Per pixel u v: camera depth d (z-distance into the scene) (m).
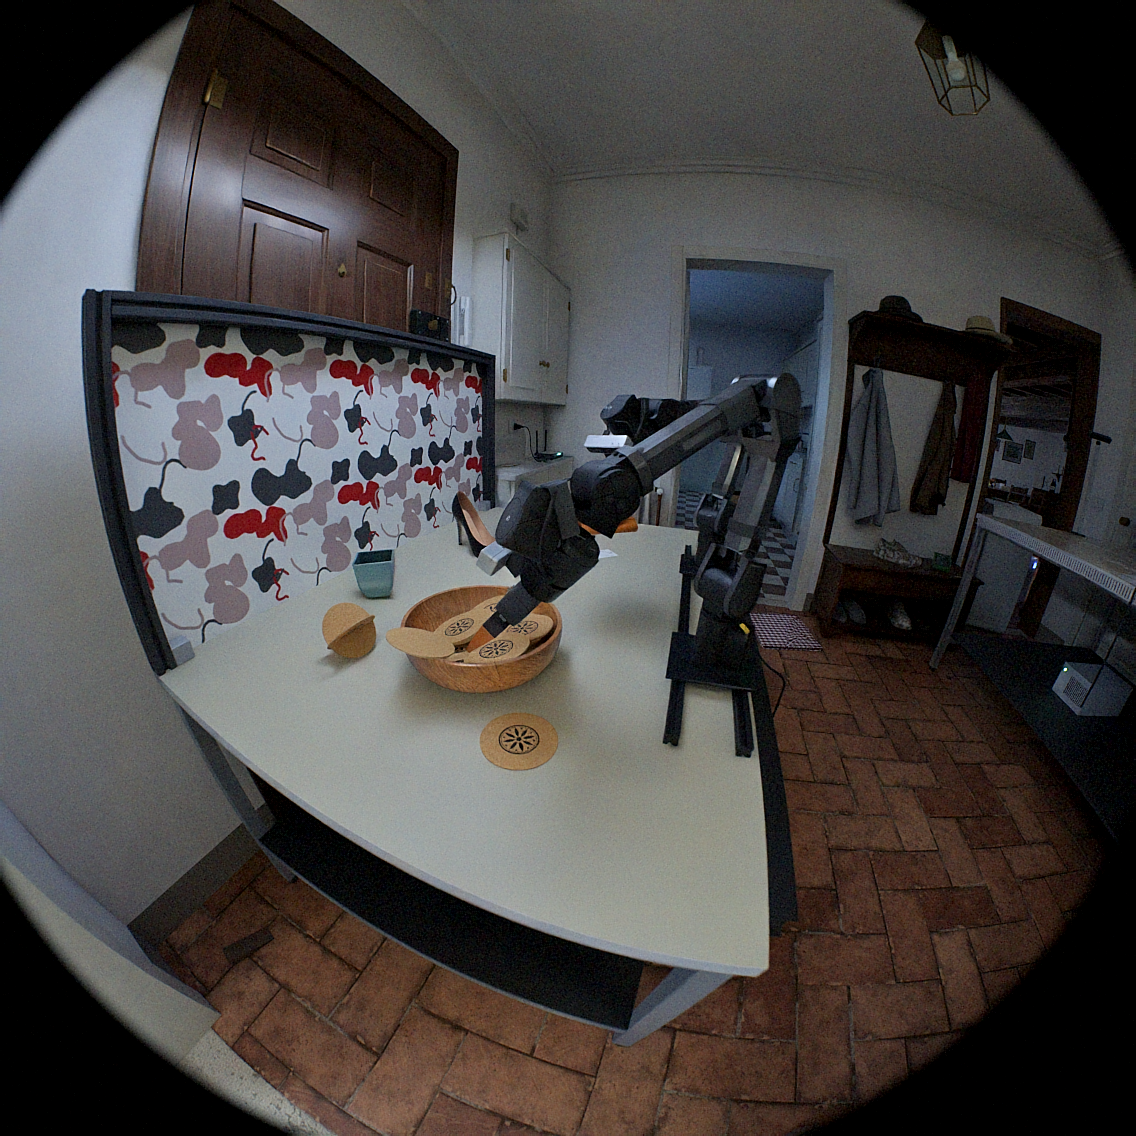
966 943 0.412
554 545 0.411
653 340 2.133
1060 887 0.384
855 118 0.973
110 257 0.357
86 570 0.435
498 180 1.474
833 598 1.891
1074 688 0.791
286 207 0.656
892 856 0.731
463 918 0.560
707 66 0.939
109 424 0.367
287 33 0.401
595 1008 0.405
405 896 0.588
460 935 0.526
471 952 0.497
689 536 1.329
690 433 0.430
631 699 0.545
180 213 0.442
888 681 1.518
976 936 0.414
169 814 0.550
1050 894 0.387
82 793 0.378
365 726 0.465
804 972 0.512
